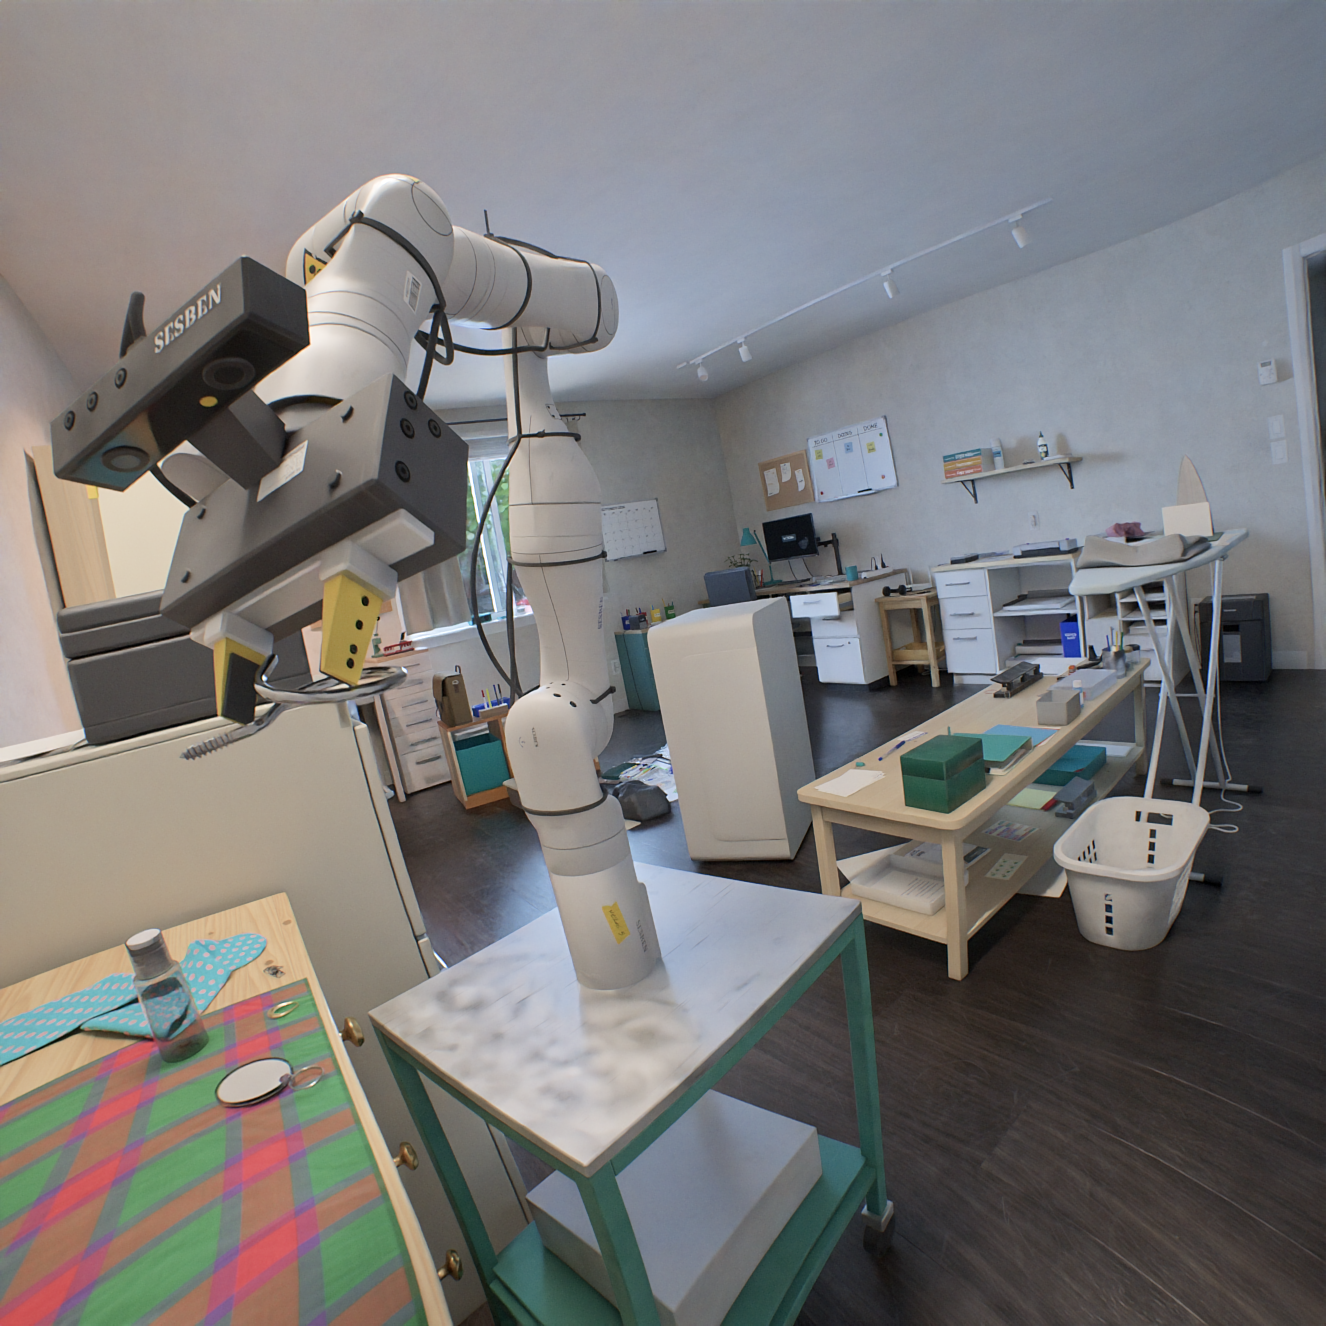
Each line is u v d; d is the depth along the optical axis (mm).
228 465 243
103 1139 357
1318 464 2735
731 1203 712
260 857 753
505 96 1587
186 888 695
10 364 1626
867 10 1453
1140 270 3158
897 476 4853
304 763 793
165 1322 253
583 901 693
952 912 1488
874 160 2239
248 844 745
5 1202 331
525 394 649
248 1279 261
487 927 2260
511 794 3778
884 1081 1238
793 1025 1496
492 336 3518
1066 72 1769
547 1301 697
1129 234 3083
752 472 6004
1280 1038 1053
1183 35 1704
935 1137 1056
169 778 693
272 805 766
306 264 340
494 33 1351
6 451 1432
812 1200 785
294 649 799
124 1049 441
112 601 669
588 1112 515
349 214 328
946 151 2194
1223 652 3035
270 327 191
